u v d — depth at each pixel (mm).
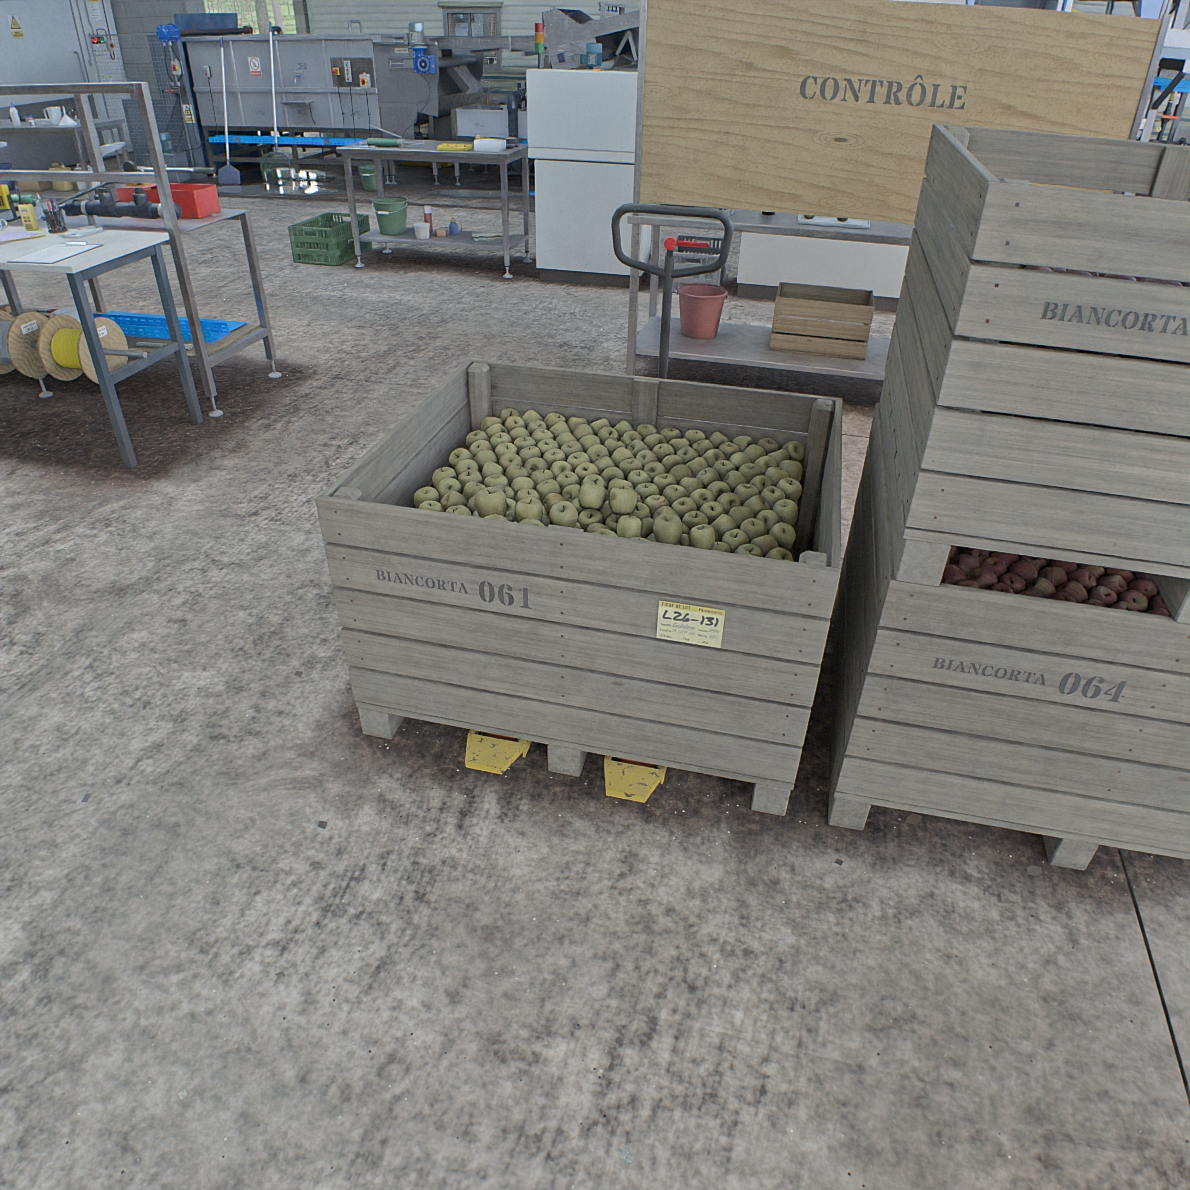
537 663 2096
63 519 3366
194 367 4799
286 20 44559
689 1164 1507
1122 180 2042
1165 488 1490
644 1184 1478
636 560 1854
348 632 2190
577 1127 1558
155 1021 1698
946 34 3357
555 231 6146
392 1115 1566
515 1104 1590
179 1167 1473
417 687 2241
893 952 1869
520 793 2239
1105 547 1580
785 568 1776
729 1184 1479
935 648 1797
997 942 1889
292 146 9922
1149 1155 1508
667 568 1846
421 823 2149
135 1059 1631
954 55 3391
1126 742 1812
